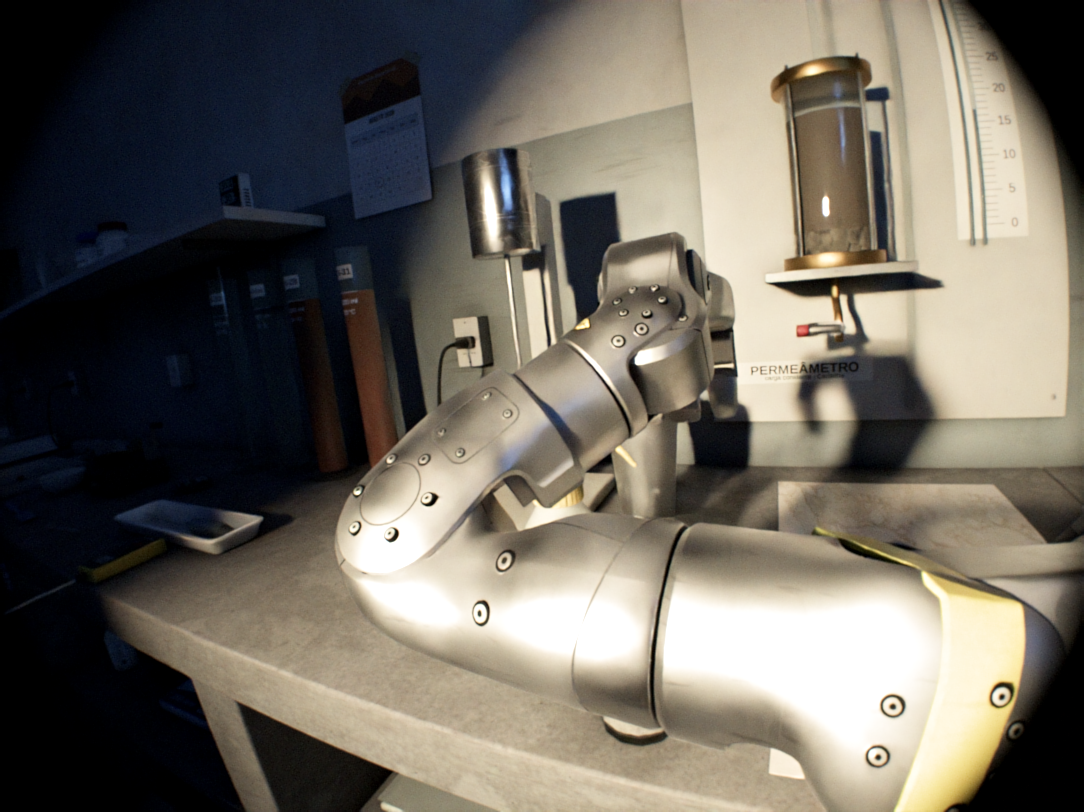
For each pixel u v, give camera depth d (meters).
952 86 0.609
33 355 2.082
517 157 0.631
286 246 1.210
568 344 0.232
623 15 0.790
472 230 0.659
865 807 0.099
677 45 0.768
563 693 0.150
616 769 0.315
